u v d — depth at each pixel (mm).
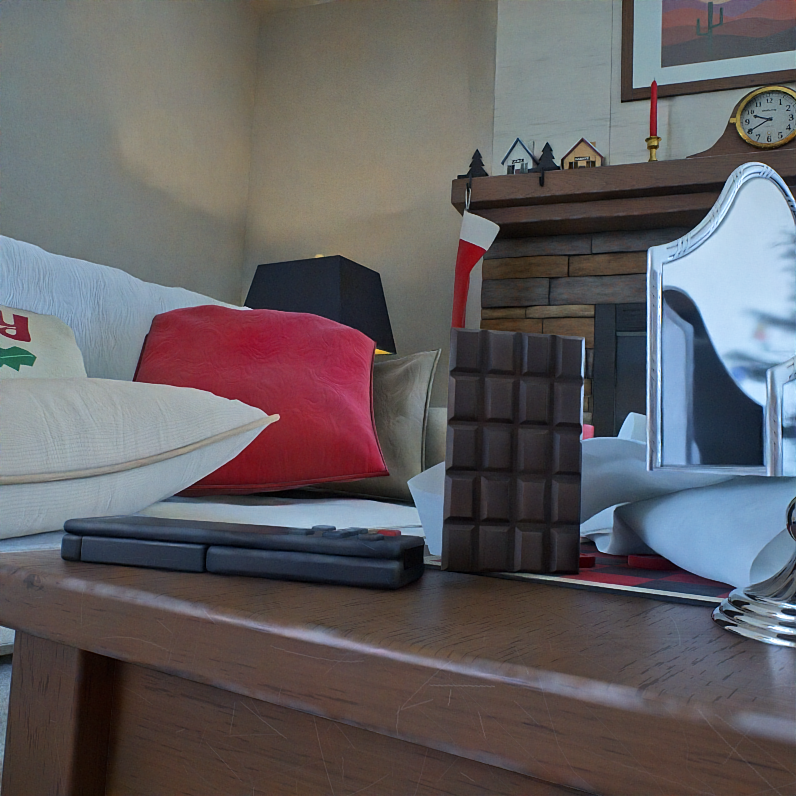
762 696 188
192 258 2904
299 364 1397
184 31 2845
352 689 233
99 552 364
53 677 354
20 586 337
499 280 2401
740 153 2012
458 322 2174
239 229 3204
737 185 283
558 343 393
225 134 3101
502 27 2524
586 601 320
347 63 3163
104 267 1493
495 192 2230
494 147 2490
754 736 172
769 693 191
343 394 1355
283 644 250
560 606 305
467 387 383
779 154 1977
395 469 1470
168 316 1504
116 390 814
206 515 1076
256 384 1330
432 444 1563
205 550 351
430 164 2988
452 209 2937
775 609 254
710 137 2263
